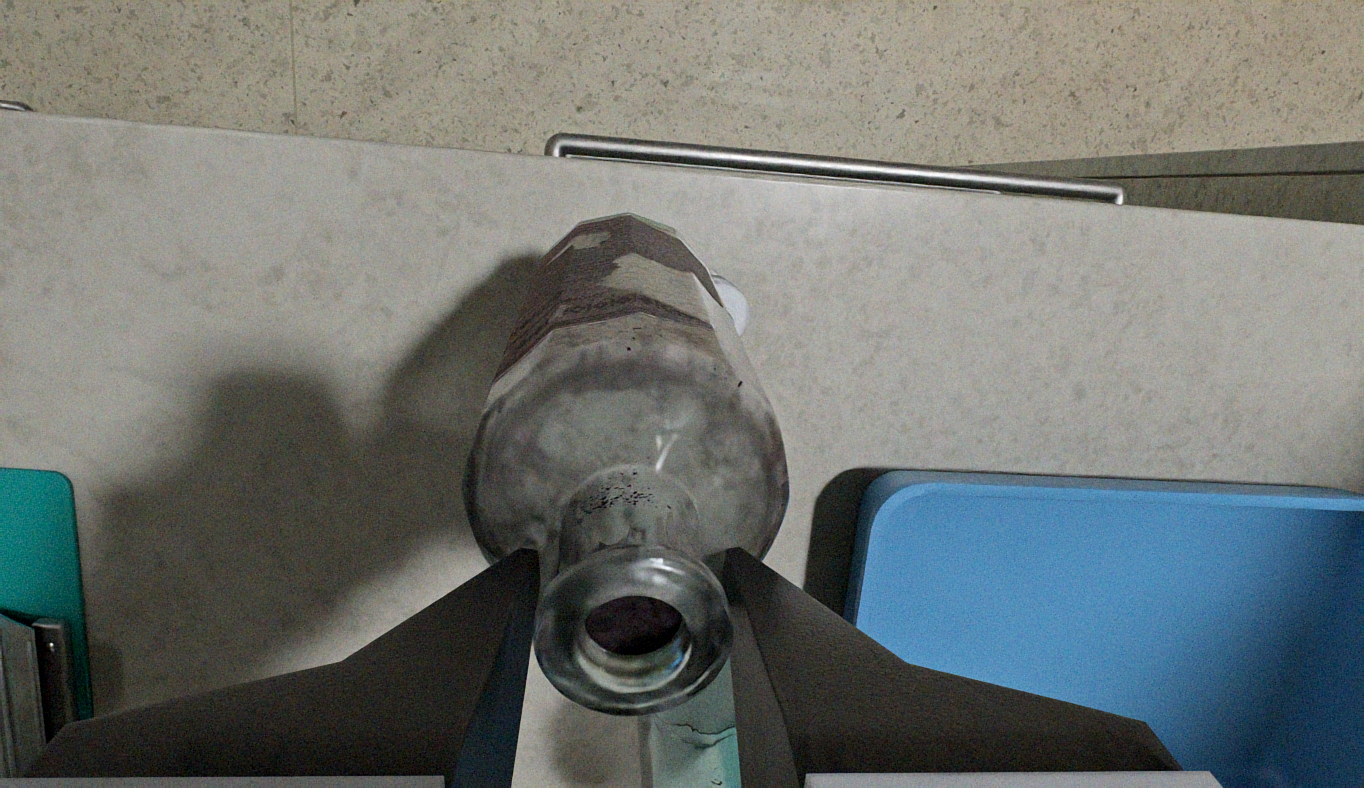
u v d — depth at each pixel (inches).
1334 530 15.47
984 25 46.36
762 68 45.68
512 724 3.93
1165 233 13.57
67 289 11.95
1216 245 13.73
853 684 3.23
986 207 13.11
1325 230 13.87
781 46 45.47
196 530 13.14
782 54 45.59
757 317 13.19
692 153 15.56
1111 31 47.22
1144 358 14.15
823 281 13.15
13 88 41.97
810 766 2.74
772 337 13.31
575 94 44.98
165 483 12.88
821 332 13.38
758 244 12.87
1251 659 16.12
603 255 6.89
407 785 2.48
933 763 2.77
